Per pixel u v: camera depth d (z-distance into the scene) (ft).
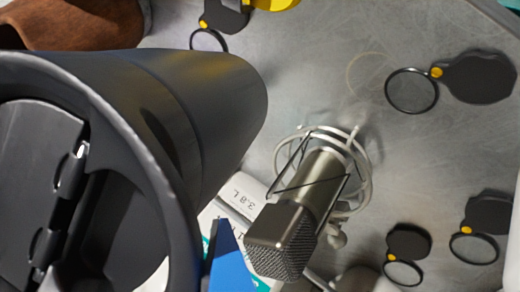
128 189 0.380
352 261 2.302
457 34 1.415
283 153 2.091
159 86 0.416
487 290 1.973
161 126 0.362
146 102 0.360
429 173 1.766
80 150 0.341
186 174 0.385
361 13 1.525
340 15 1.566
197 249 0.287
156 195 0.285
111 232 0.389
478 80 1.441
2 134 0.359
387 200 1.951
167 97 0.412
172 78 0.469
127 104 0.315
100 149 0.323
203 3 1.817
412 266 2.090
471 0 1.361
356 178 1.964
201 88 0.524
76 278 0.377
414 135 1.700
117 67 0.383
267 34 1.756
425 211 1.885
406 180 1.840
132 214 0.383
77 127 0.337
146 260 0.390
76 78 0.301
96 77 0.323
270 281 1.987
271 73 1.856
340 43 1.627
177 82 0.471
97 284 0.394
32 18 1.543
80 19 1.657
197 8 1.846
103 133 0.313
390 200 1.943
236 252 0.309
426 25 1.445
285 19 1.679
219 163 0.516
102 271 0.397
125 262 0.392
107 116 0.293
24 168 0.357
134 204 0.381
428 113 1.620
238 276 0.271
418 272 2.093
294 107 1.902
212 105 0.526
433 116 1.617
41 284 0.358
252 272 1.980
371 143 1.817
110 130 0.305
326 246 2.333
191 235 0.283
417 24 1.457
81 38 1.663
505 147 1.554
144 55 0.496
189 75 0.524
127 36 1.827
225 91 0.613
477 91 1.463
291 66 1.788
